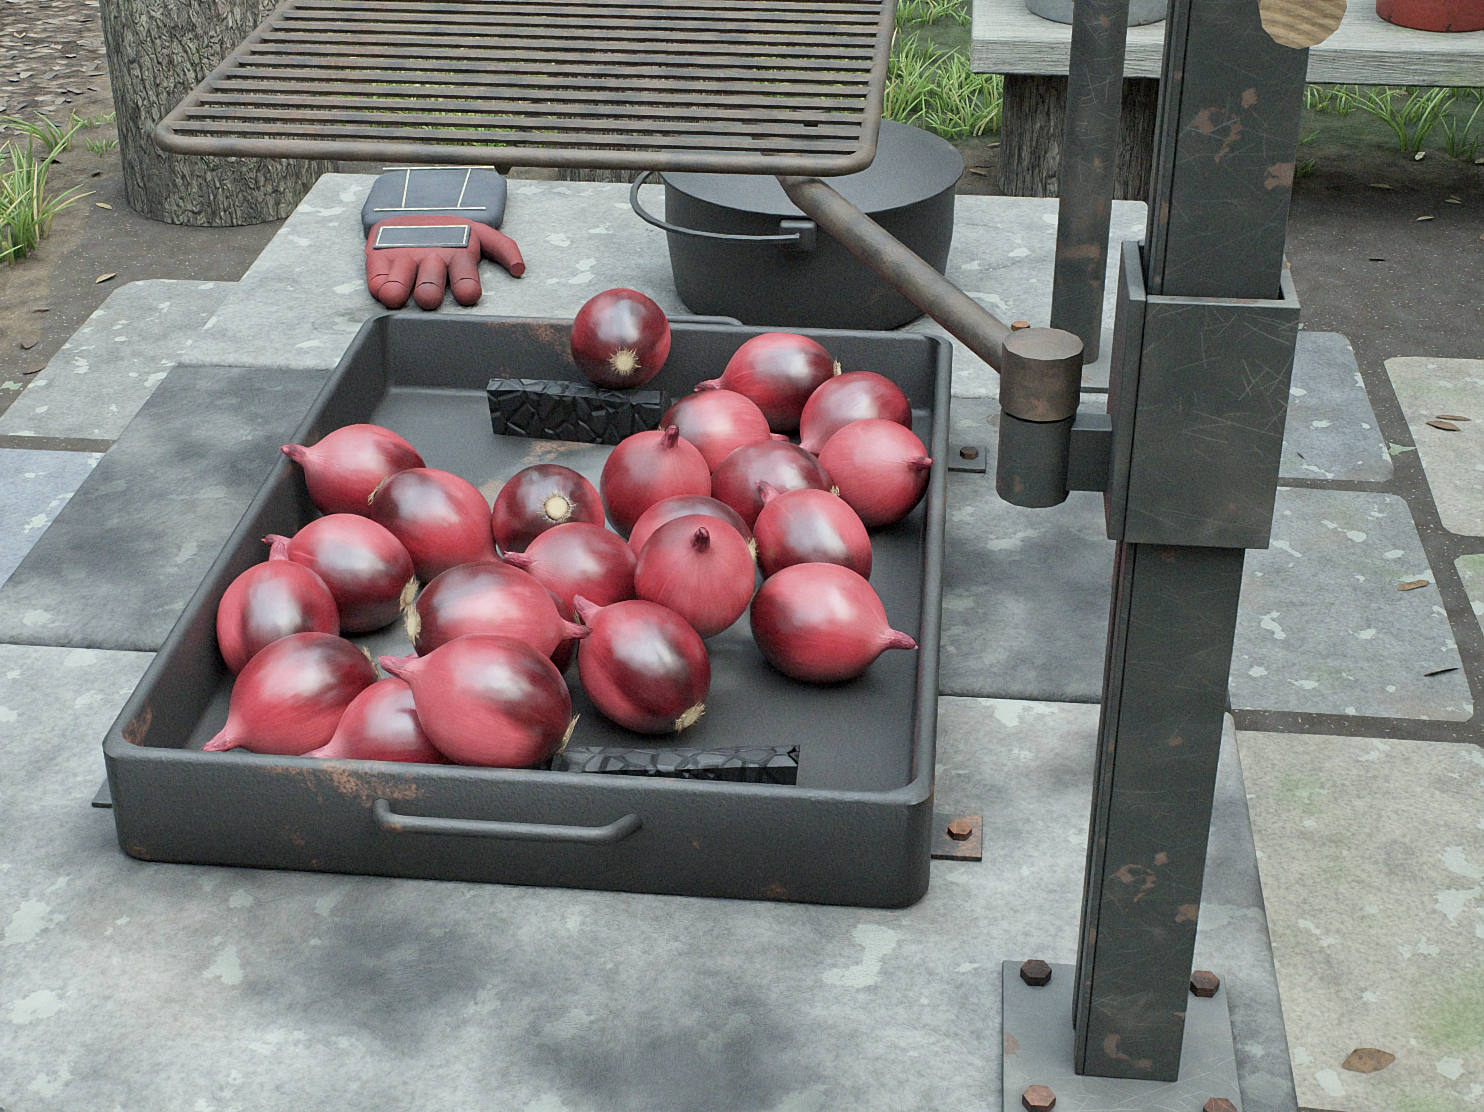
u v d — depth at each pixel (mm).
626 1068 1101
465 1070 1100
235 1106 1078
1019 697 1403
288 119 1151
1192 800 1001
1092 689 1402
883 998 1146
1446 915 1985
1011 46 3359
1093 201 1748
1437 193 3613
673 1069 1100
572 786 1188
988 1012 1137
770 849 1195
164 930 1195
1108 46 1687
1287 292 884
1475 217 3510
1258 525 920
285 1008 1140
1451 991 1896
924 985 1155
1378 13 3443
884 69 1216
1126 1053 1077
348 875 1237
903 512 1536
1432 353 3054
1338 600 2469
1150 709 980
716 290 1872
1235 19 828
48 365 3026
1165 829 1010
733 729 1345
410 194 2120
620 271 2012
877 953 1177
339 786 1204
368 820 1214
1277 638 2399
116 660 1434
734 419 1566
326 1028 1127
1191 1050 1103
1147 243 912
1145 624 959
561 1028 1127
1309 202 3570
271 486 1485
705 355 1725
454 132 1121
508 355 1743
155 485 1648
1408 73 3317
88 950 1181
